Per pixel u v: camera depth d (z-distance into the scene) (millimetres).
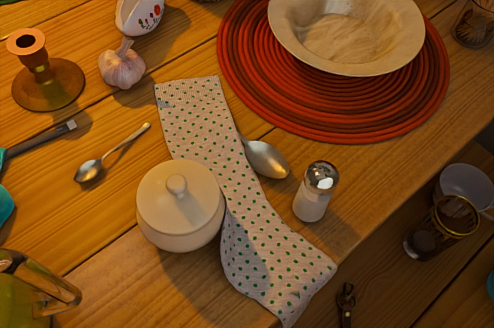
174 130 516
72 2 624
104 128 515
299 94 554
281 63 581
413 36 557
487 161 891
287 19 568
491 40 629
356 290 739
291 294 420
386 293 739
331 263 441
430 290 746
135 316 407
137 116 526
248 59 578
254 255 441
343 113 541
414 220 813
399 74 580
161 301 415
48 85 524
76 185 474
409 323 715
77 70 551
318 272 434
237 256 437
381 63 531
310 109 540
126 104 535
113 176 482
